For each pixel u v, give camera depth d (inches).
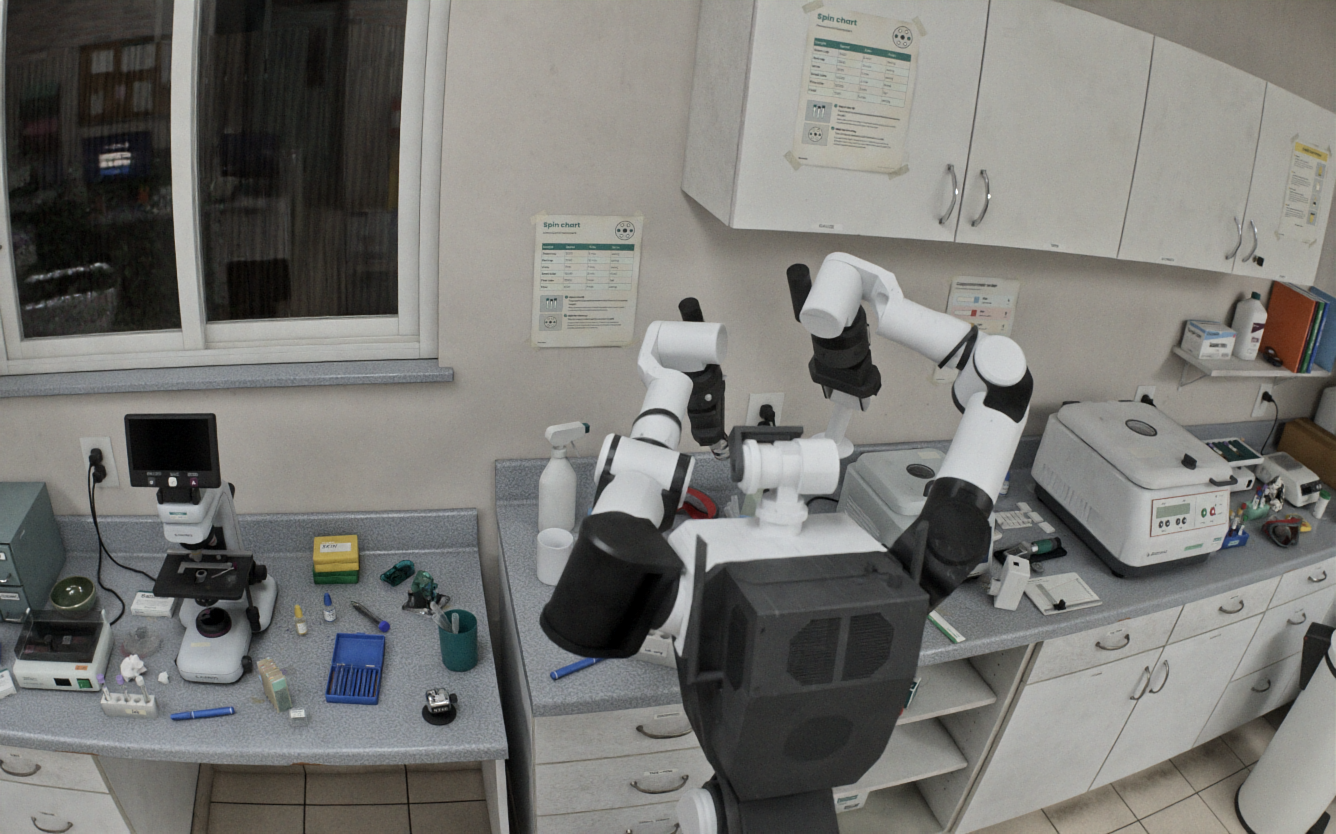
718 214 60.50
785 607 34.25
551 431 69.26
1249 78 63.42
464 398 72.08
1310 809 75.78
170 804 65.57
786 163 56.94
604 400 75.57
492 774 65.69
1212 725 91.22
